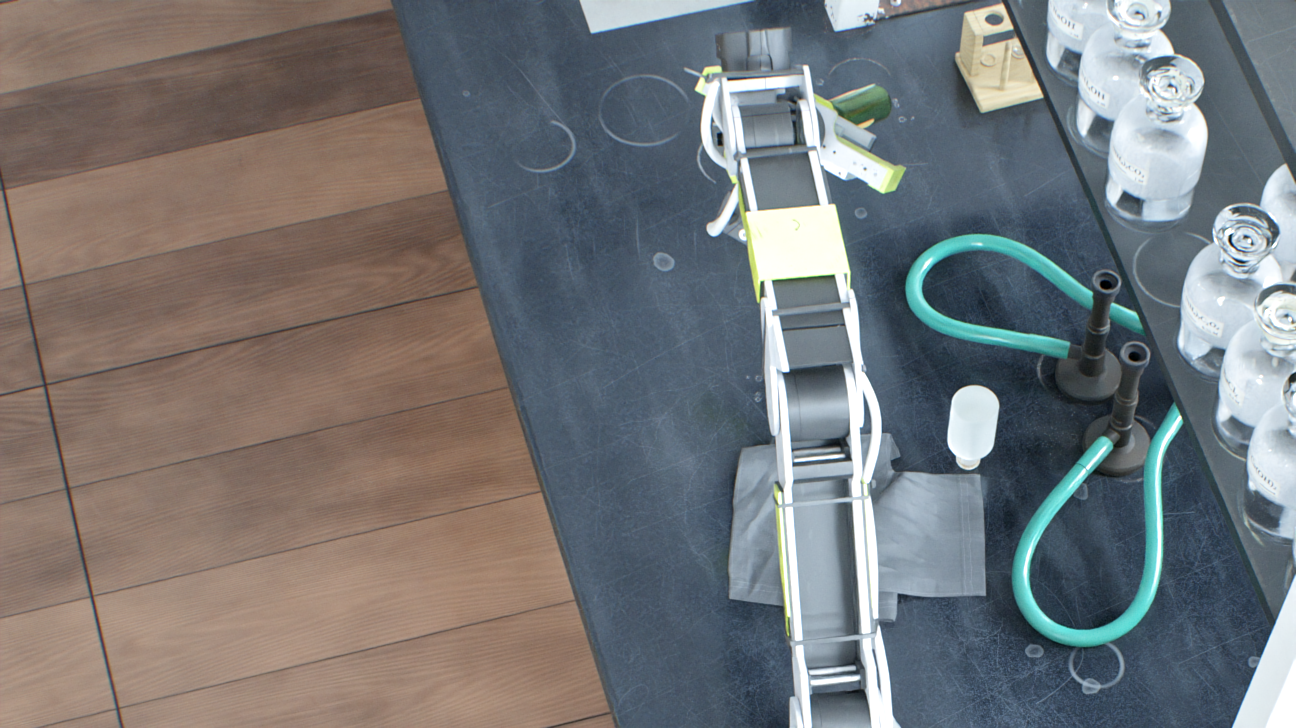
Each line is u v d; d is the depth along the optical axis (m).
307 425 3.987
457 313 4.080
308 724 3.789
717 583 2.969
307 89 4.238
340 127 4.211
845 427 2.641
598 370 3.072
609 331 3.094
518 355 3.075
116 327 4.040
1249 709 2.603
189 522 3.910
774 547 2.988
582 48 3.258
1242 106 2.834
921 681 2.933
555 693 3.830
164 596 3.859
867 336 3.110
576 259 3.132
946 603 2.974
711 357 3.087
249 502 3.929
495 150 3.190
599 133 3.207
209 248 4.106
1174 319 2.719
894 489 3.006
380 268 4.107
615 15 3.539
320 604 3.867
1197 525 3.031
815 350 2.591
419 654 3.843
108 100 4.211
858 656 2.729
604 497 3.005
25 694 3.783
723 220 2.803
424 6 3.273
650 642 2.935
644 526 2.993
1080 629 2.969
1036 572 2.995
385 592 3.881
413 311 4.078
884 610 2.954
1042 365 3.106
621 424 3.045
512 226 3.146
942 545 3.001
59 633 3.825
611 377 3.069
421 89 3.227
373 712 3.802
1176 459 3.065
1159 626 2.976
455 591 3.887
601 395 3.059
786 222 2.672
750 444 3.043
